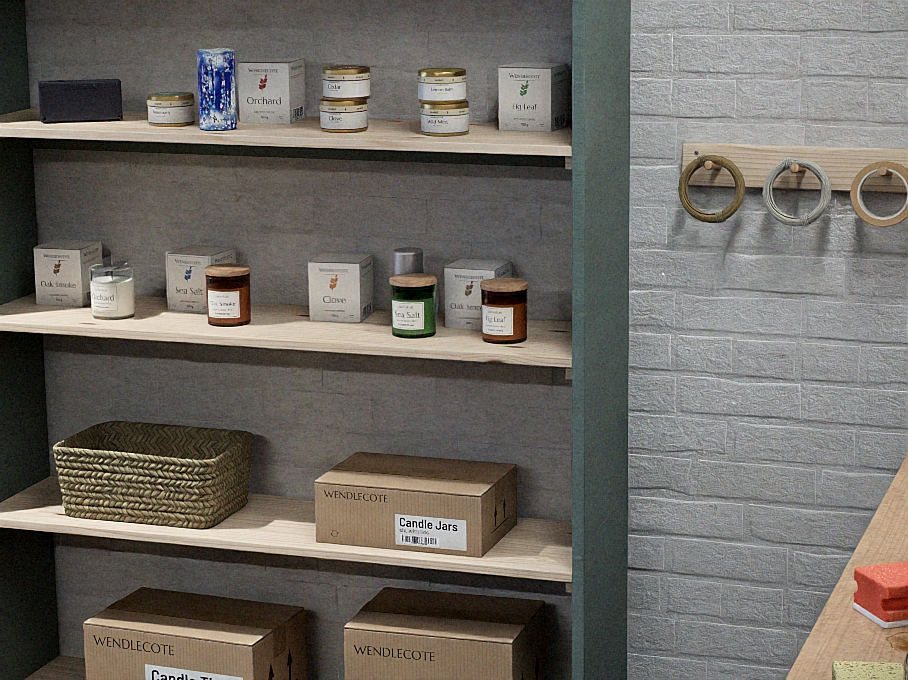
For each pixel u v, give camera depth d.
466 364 3.927
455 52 3.813
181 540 3.863
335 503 3.788
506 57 3.785
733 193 3.707
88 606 4.290
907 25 3.557
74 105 3.858
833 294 3.687
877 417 3.706
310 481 4.076
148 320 3.886
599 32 3.515
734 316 3.751
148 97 3.802
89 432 4.080
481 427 3.944
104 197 4.093
